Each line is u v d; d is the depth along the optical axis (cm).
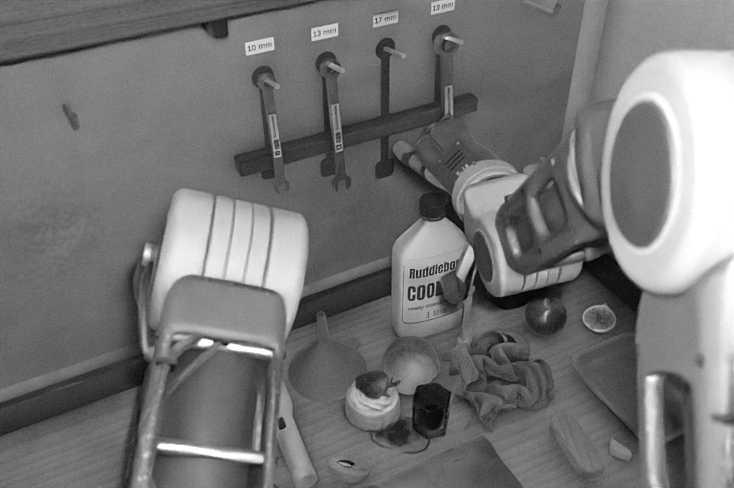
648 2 112.4
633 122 31.8
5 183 89.2
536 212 51.8
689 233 28.1
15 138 86.8
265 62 96.0
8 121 85.4
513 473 103.4
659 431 33.3
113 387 113.6
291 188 108.9
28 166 89.3
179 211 49.5
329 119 105.3
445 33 104.3
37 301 99.9
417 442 107.5
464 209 68.0
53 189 92.3
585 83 127.0
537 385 112.9
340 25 98.0
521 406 110.9
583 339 122.6
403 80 107.5
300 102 101.6
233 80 95.3
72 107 87.8
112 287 104.1
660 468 33.3
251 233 50.5
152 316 50.2
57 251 97.2
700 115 27.4
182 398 45.6
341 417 111.1
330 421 110.6
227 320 47.5
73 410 112.7
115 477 103.7
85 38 67.0
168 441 43.1
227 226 50.0
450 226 113.3
